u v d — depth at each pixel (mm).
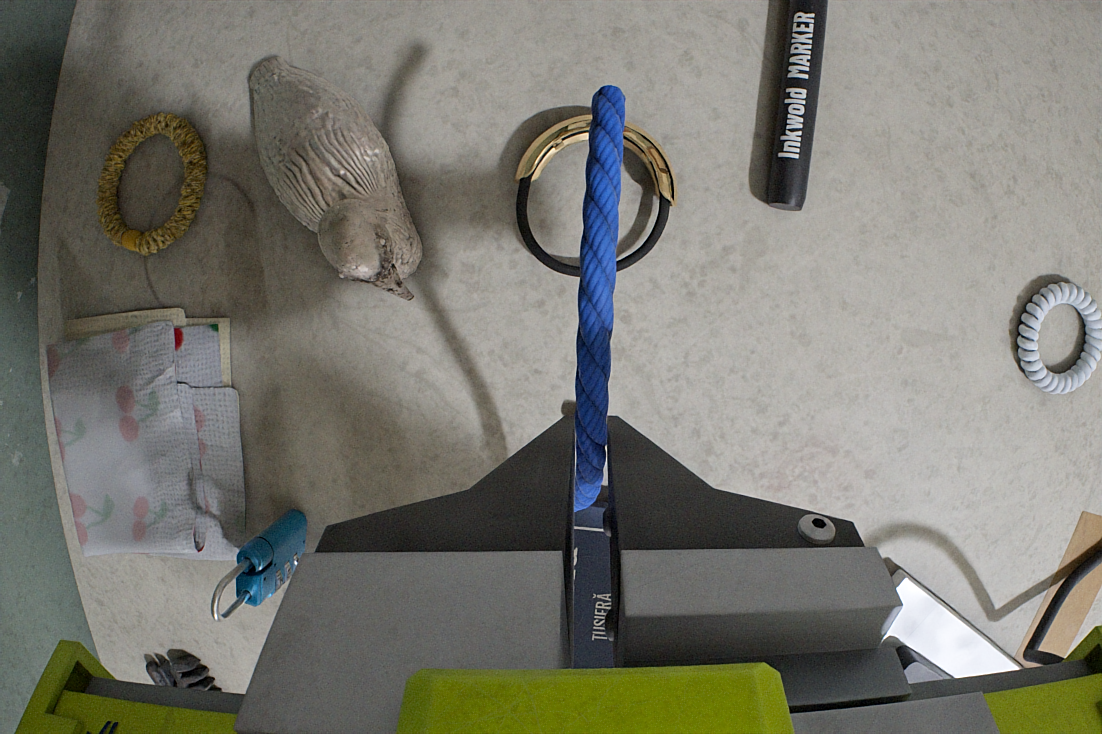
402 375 211
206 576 241
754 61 167
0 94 106
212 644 258
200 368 196
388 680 58
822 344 215
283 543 212
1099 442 239
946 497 247
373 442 221
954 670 278
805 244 199
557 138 163
